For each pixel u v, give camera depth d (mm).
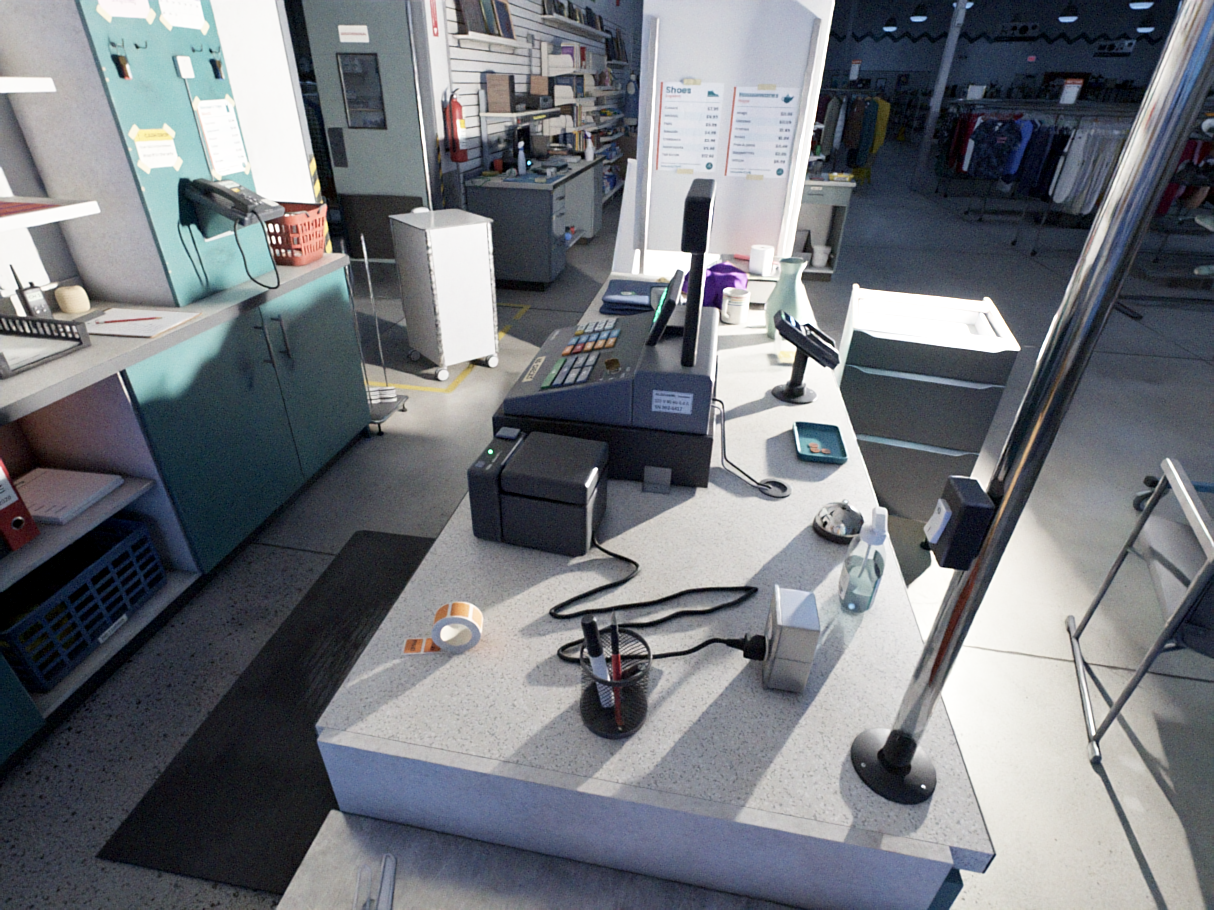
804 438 1350
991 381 2057
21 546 1648
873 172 13248
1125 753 1717
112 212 1916
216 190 1986
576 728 740
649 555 1013
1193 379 3968
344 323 2778
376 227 4762
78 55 1698
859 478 1223
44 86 1618
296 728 1729
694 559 1007
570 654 836
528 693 782
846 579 891
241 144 2220
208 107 2063
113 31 1723
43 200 1776
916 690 632
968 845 634
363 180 4646
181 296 2040
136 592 1948
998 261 6596
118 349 1726
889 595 943
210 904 1368
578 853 739
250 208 2010
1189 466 3043
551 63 6644
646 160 2284
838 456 1287
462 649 833
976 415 2124
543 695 779
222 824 1505
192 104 1995
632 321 1399
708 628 880
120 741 1697
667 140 2249
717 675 810
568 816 703
